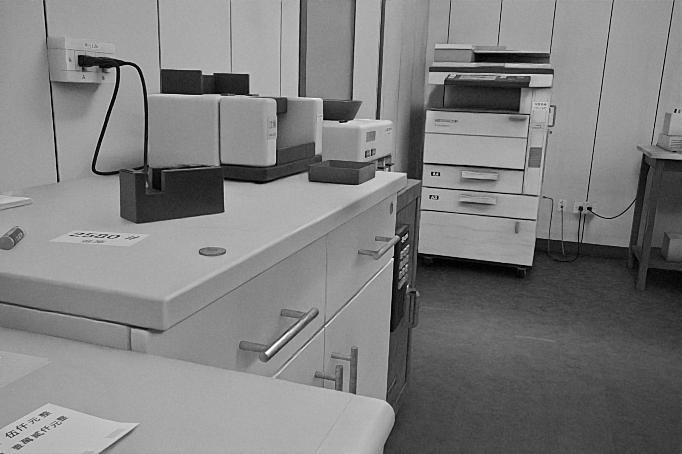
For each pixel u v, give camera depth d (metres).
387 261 1.301
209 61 1.464
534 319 2.659
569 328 2.571
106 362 0.469
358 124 1.445
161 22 1.275
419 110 3.805
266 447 0.365
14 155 0.961
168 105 1.109
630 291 3.095
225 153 1.092
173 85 1.145
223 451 0.360
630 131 3.544
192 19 1.379
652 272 3.448
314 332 0.907
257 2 1.661
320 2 2.888
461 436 1.735
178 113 1.106
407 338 1.848
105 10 1.117
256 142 1.068
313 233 0.802
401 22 3.154
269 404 0.414
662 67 3.428
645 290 3.120
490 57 3.499
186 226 0.747
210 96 1.089
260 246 0.666
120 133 1.189
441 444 1.692
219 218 0.798
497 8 3.639
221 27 1.499
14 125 0.956
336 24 2.882
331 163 1.240
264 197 0.960
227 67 1.546
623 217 3.650
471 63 3.062
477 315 2.682
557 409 1.904
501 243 3.172
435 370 2.138
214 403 0.413
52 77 1.008
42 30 0.988
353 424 0.393
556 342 2.420
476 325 2.566
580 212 3.605
